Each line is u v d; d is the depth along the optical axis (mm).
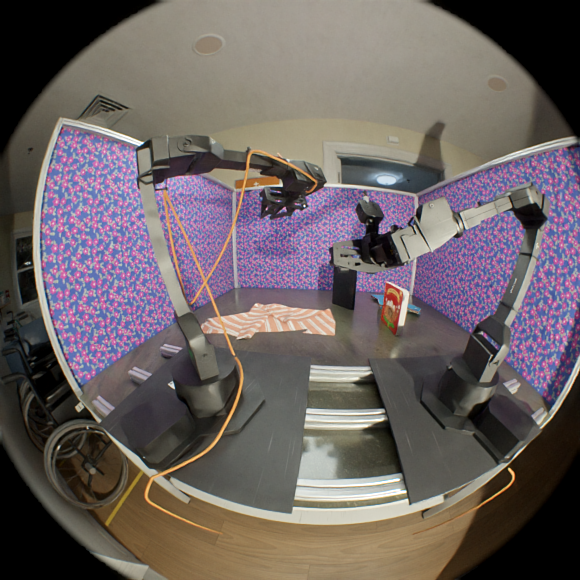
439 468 142
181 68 379
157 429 178
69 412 314
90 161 216
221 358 330
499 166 288
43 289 162
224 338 645
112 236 393
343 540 339
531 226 131
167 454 173
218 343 608
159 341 582
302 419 287
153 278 611
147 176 165
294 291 1309
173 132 1099
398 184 2671
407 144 1135
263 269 1365
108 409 223
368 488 153
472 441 158
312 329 725
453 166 1093
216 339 635
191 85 575
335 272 988
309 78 669
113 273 418
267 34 261
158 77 370
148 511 319
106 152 258
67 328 245
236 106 954
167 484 420
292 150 1320
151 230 195
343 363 509
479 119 471
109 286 405
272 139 1304
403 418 261
